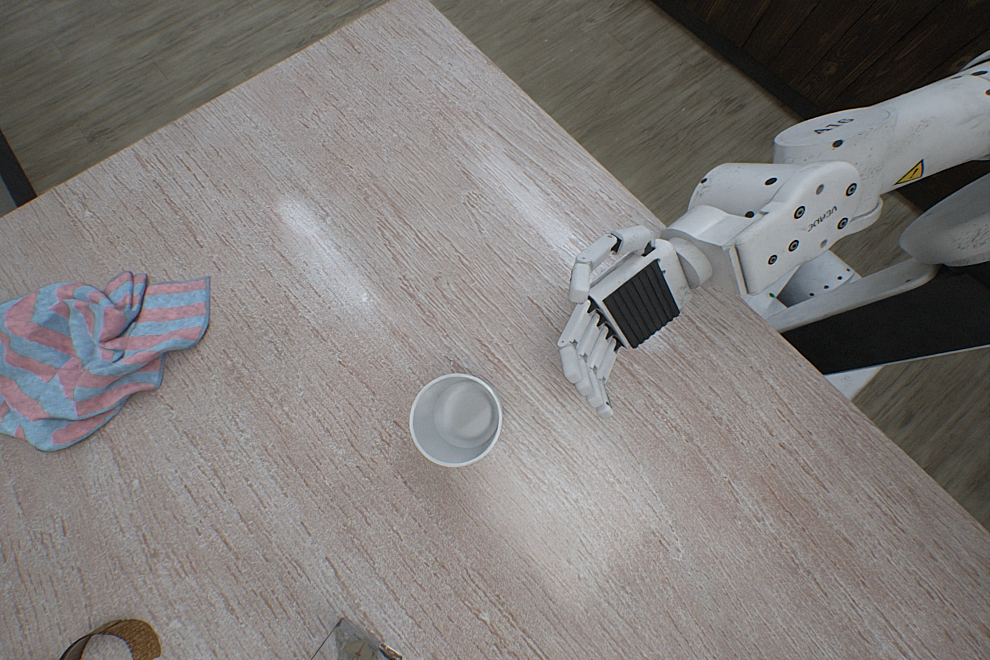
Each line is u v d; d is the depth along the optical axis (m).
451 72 0.499
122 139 1.427
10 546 0.353
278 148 0.470
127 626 0.326
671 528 0.349
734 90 1.447
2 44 1.567
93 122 1.451
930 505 0.351
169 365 0.398
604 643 0.326
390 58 0.507
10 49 1.559
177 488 0.365
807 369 0.387
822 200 0.248
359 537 0.351
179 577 0.344
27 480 0.369
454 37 0.516
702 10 1.394
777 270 0.269
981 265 0.355
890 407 1.122
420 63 0.504
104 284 0.424
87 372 0.349
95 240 0.439
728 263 0.263
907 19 1.002
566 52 1.511
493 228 0.436
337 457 0.370
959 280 0.382
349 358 0.397
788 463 0.363
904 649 0.322
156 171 0.464
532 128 0.473
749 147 1.377
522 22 1.558
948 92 0.261
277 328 0.407
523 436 0.373
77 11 1.612
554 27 1.548
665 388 0.384
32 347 0.367
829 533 0.346
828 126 0.289
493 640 0.328
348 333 0.404
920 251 0.384
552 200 0.445
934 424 1.107
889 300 0.441
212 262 0.429
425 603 0.336
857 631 0.325
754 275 0.264
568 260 0.424
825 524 0.348
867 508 0.351
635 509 0.354
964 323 0.399
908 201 1.307
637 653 0.324
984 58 0.271
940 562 0.339
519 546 0.347
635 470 0.363
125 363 0.358
